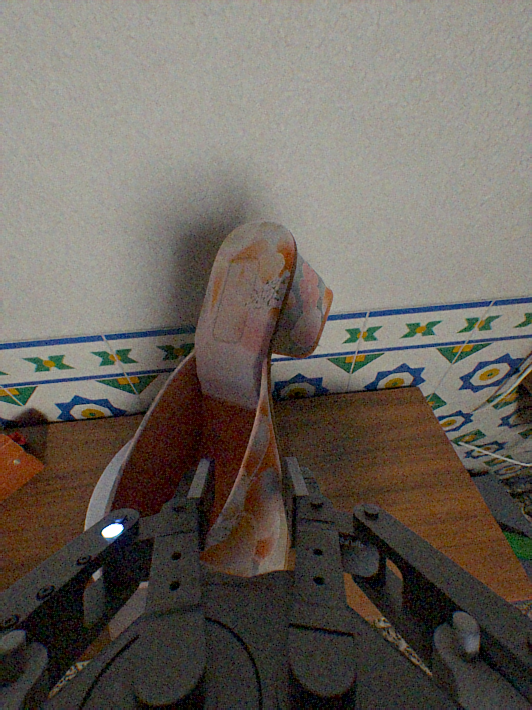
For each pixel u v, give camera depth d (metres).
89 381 0.511
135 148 0.286
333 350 0.517
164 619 0.060
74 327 0.431
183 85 0.257
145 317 0.431
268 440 0.149
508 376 0.633
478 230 0.385
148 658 0.053
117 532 0.095
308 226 0.358
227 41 0.242
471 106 0.290
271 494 0.146
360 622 0.069
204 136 0.284
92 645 0.362
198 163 0.300
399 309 0.464
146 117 0.270
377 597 0.096
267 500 0.143
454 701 0.055
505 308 0.485
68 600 0.078
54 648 0.075
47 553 0.427
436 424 0.547
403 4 0.238
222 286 0.172
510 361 0.594
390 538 0.094
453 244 0.396
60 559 0.084
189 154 0.293
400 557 0.087
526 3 0.245
